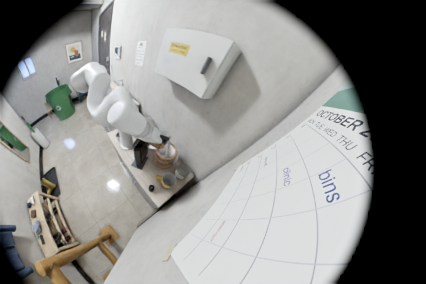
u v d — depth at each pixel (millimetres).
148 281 80
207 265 66
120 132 539
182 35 158
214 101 362
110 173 1299
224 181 279
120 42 365
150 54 360
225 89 295
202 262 74
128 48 390
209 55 181
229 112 347
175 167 754
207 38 135
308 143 60
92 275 536
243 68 193
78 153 1199
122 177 1342
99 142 1426
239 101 289
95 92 197
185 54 218
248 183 149
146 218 1213
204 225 147
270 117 237
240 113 316
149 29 210
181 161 815
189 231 166
